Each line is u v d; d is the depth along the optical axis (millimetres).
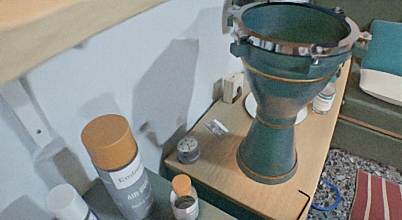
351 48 367
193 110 790
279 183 626
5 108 303
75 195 294
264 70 414
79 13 89
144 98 556
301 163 674
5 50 72
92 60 405
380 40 1585
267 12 511
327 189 1399
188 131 809
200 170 668
